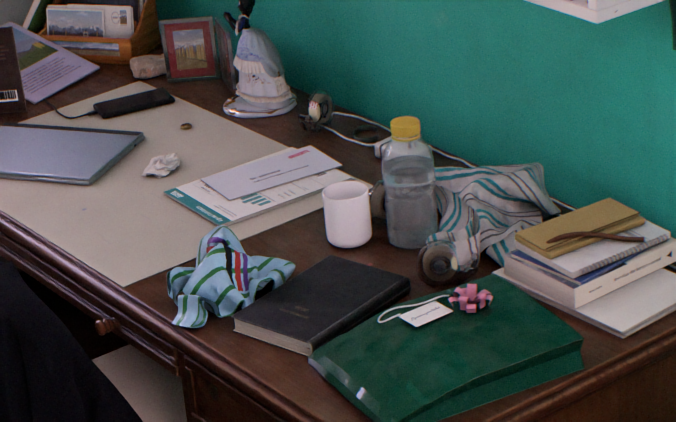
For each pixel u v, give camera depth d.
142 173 3.365
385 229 3.032
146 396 3.223
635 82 2.787
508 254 2.782
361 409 2.521
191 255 3.044
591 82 2.884
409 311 2.646
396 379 2.527
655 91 2.753
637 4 2.515
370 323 2.666
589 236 2.726
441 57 3.227
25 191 3.384
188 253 3.052
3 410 3.080
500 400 2.508
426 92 3.310
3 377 2.988
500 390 2.512
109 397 2.936
